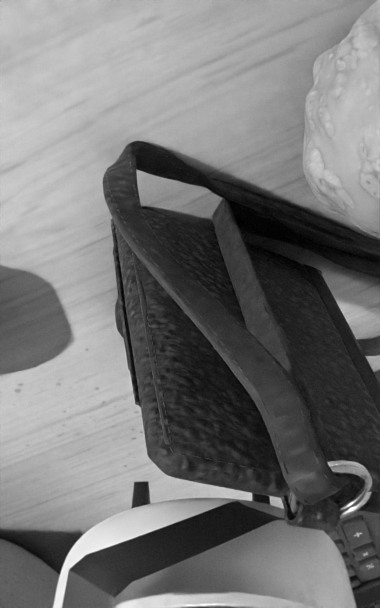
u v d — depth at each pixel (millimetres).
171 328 184
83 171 235
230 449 155
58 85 217
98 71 217
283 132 237
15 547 322
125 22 209
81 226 246
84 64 215
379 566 377
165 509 181
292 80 227
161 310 189
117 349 277
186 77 222
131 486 323
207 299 174
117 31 210
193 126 232
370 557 369
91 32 209
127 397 292
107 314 268
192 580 154
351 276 275
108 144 231
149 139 232
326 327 223
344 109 181
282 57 222
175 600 132
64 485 316
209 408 163
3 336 266
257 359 163
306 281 246
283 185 248
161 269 176
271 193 250
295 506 151
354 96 179
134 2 206
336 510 155
